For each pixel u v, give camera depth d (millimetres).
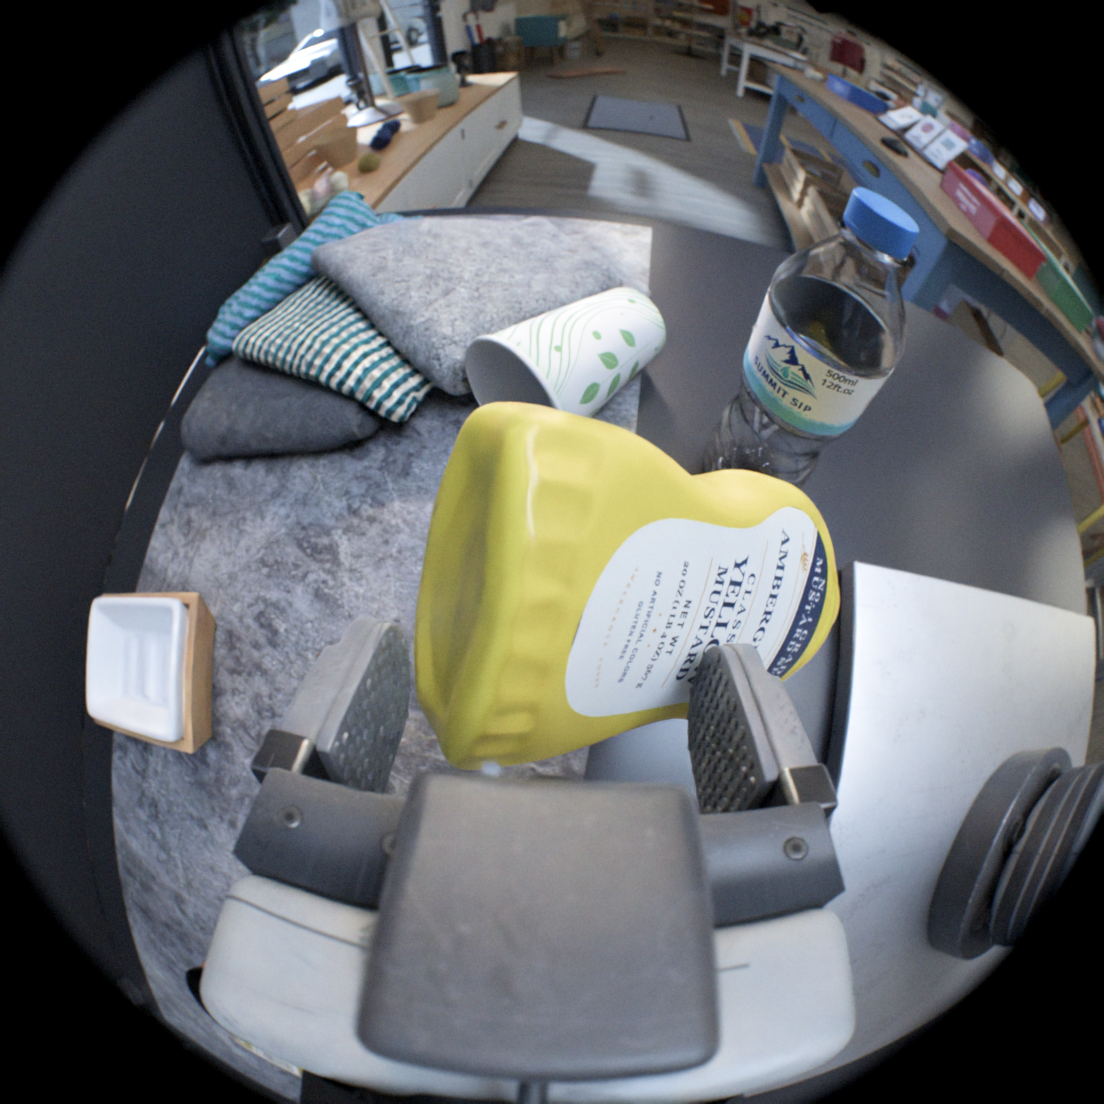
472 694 98
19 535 166
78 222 121
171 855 203
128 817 209
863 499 273
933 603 229
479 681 96
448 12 1391
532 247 300
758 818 62
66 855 152
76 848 172
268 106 631
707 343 317
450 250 277
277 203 345
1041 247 308
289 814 57
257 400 277
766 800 78
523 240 302
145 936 166
